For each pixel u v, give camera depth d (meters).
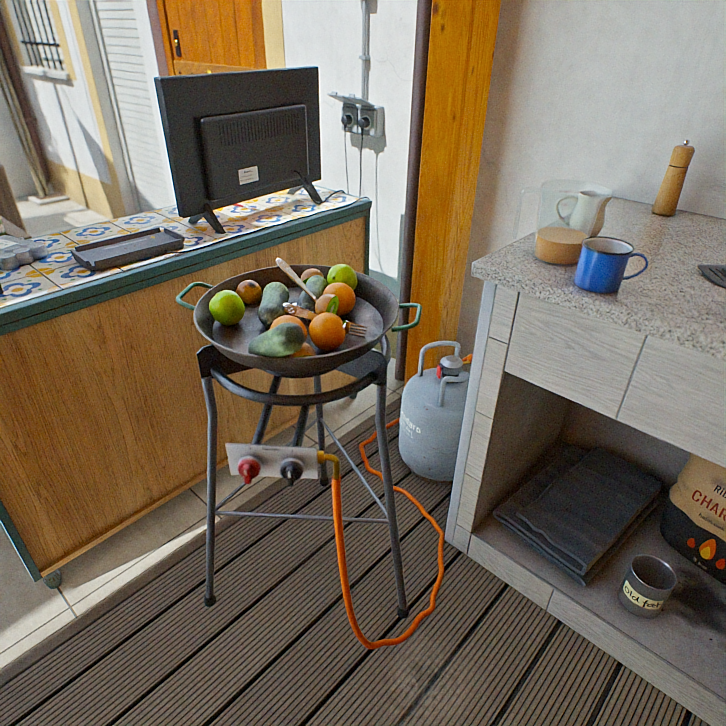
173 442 1.524
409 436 1.697
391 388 2.231
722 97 1.244
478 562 1.508
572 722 1.171
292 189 1.748
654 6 1.263
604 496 1.484
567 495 1.477
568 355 1.042
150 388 1.393
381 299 1.136
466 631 1.344
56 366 1.184
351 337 1.041
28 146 4.277
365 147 2.048
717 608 1.294
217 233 1.438
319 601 1.409
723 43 1.204
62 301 1.127
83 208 4.307
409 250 1.872
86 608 1.386
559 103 1.497
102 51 3.296
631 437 1.628
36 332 1.124
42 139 4.393
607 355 0.985
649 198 1.436
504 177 1.702
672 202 1.324
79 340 1.200
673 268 1.057
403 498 1.716
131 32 3.024
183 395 1.484
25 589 1.431
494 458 1.368
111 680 1.236
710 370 0.871
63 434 1.261
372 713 1.182
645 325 0.885
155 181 3.537
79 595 1.417
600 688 1.233
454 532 1.529
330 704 1.197
